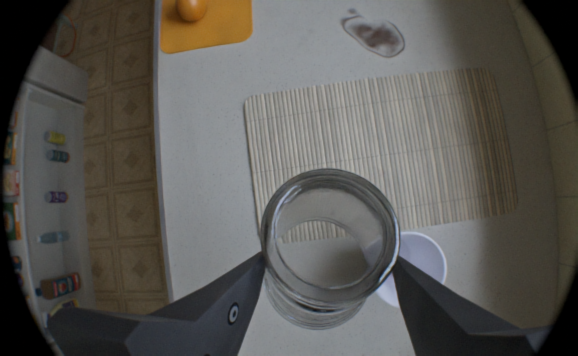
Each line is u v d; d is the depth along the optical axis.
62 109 1.337
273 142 0.377
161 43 0.399
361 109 0.370
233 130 0.386
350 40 0.380
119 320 0.050
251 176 0.381
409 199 0.360
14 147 0.961
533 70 0.352
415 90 0.366
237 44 0.393
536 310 0.339
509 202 0.348
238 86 0.389
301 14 0.388
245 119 0.386
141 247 1.336
